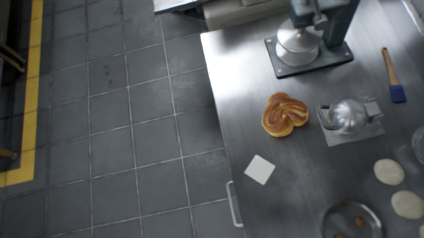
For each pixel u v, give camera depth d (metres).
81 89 2.127
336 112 0.851
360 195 0.834
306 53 1.000
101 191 1.810
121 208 1.749
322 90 0.972
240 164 0.924
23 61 2.303
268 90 1.004
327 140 0.898
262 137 0.945
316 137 0.917
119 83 2.092
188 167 1.776
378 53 0.989
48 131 2.039
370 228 0.796
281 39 0.945
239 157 0.933
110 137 1.941
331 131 0.901
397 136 0.878
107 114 2.011
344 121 0.836
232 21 1.270
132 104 2.008
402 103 0.912
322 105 0.859
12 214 1.849
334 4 0.801
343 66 0.992
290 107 0.921
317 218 0.830
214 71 1.067
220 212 1.648
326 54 1.001
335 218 0.819
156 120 1.932
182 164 1.790
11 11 2.571
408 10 0.919
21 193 1.894
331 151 0.893
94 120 2.010
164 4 1.244
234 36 1.111
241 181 0.904
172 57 2.100
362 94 0.944
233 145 0.951
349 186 0.848
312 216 0.834
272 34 1.086
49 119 2.075
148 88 2.035
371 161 0.863
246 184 0.898
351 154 0.880
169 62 2.088
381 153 0.867
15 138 2.062
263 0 1.185
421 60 0.913
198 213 1.665
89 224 1.744
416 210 0.794
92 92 2.101
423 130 0.832
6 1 2.294
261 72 1.034
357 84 0.960
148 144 1.877
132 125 1.947
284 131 0.910
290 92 0.988
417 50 0.919
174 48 2.128
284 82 1.005
